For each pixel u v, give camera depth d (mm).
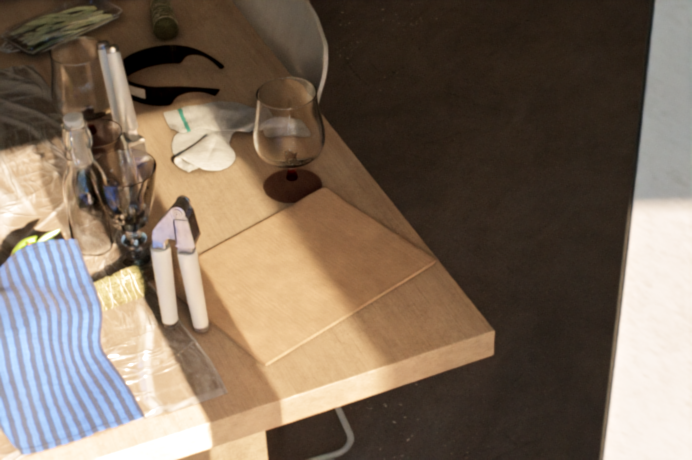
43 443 1527
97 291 1688
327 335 1662
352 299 1708
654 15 520
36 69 2188
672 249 565
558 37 3723
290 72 2286
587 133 3348
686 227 554
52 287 1672
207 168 1942
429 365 1646
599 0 3883
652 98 538
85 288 1686
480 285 2904
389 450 2535
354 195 1889
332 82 3574
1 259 1800
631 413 629
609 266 2939
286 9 2290
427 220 3090
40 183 1936
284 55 2307
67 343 1623
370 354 1633
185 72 2165
